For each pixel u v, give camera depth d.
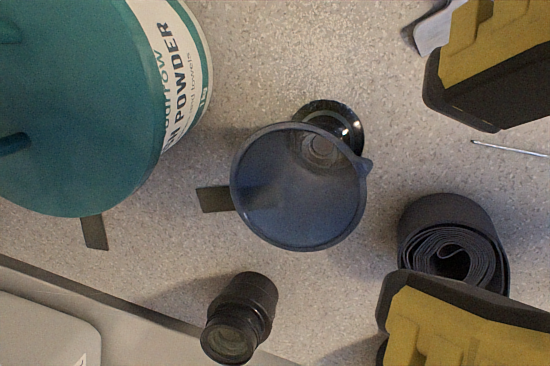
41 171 0.259
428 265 0.324
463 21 0.081
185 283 0.444
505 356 0.059
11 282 0.493
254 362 1.130
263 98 0.336
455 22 0.083
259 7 0.305
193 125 0.335
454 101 0.084
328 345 0.450
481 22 0.078
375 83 0.315
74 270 0.465
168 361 0.509
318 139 0.330
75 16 0.210
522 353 0.057
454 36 0.082
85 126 0.239
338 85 0.320
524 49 0.069
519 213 0.343
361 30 0.300
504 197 0.339
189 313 0.464
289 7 0.301
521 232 0.350
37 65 0.226
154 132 0.234
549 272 0.363
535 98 0.078
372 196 0.359
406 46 0.300
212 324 0.358
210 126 0.355
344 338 0.441
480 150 0.325
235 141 0.358
